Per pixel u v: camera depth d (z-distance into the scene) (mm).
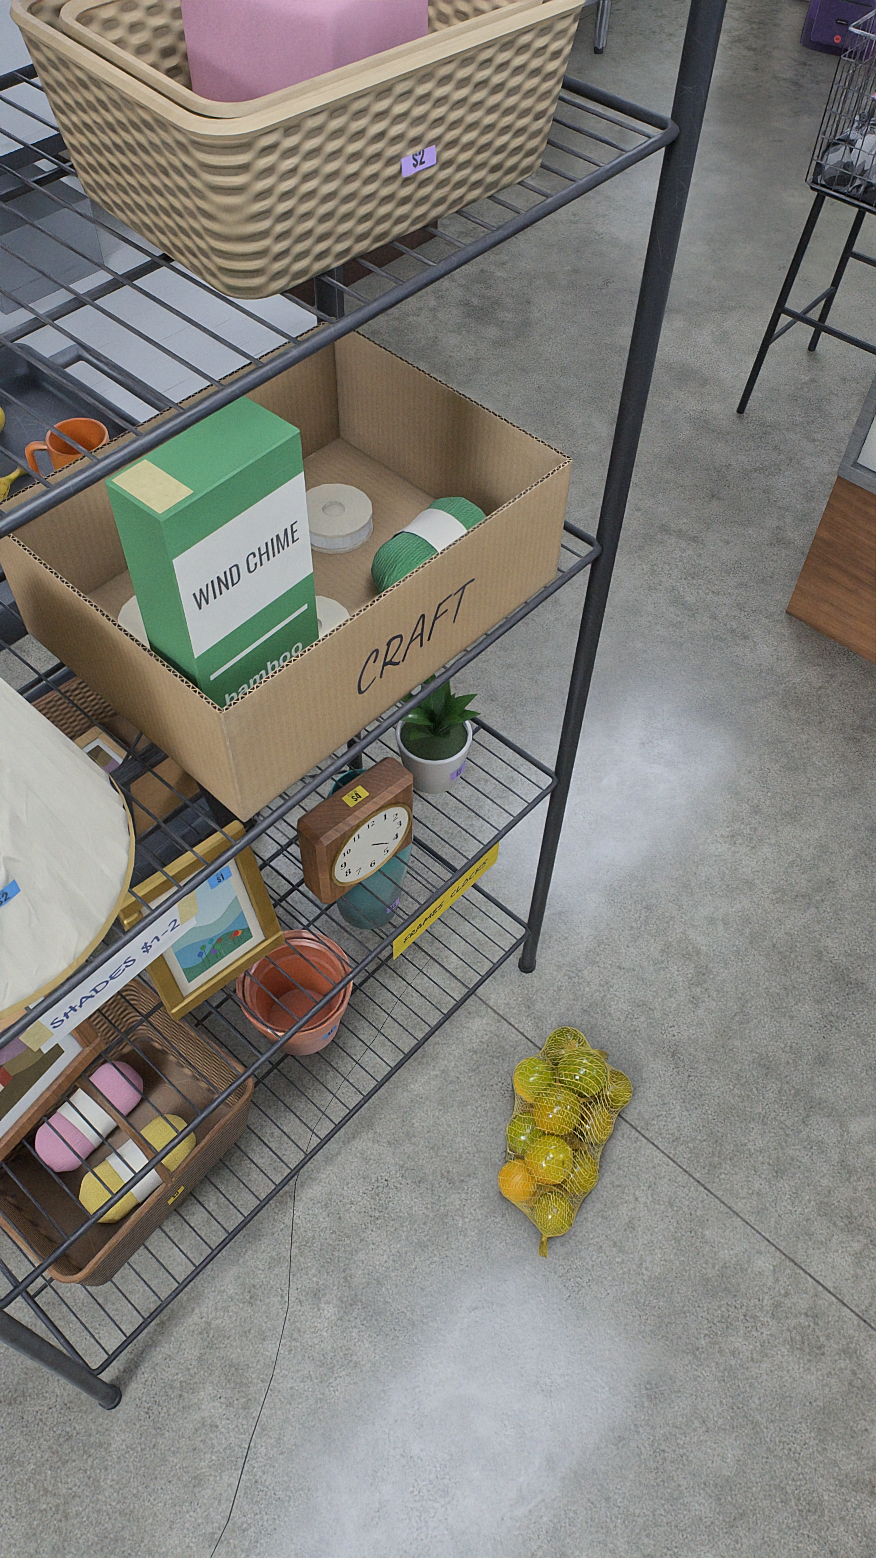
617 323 3160
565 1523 1531
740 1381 1635
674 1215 1767
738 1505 1547
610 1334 1667
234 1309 1676
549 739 2306
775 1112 1866
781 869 2138
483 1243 1737
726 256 3373
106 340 2677
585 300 3223
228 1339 1652
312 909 2067
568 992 1982
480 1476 1560
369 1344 1652
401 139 684
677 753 2292
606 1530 1527
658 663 2432
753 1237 1751
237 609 873
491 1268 1717
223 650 889
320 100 621
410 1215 1759
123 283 724
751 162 3705
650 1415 1607
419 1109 1856
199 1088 1709
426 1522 1528
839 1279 1718
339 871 1361
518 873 2120
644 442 2861
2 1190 1615
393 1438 1584
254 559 855
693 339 3124
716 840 2173
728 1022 1956
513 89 721
